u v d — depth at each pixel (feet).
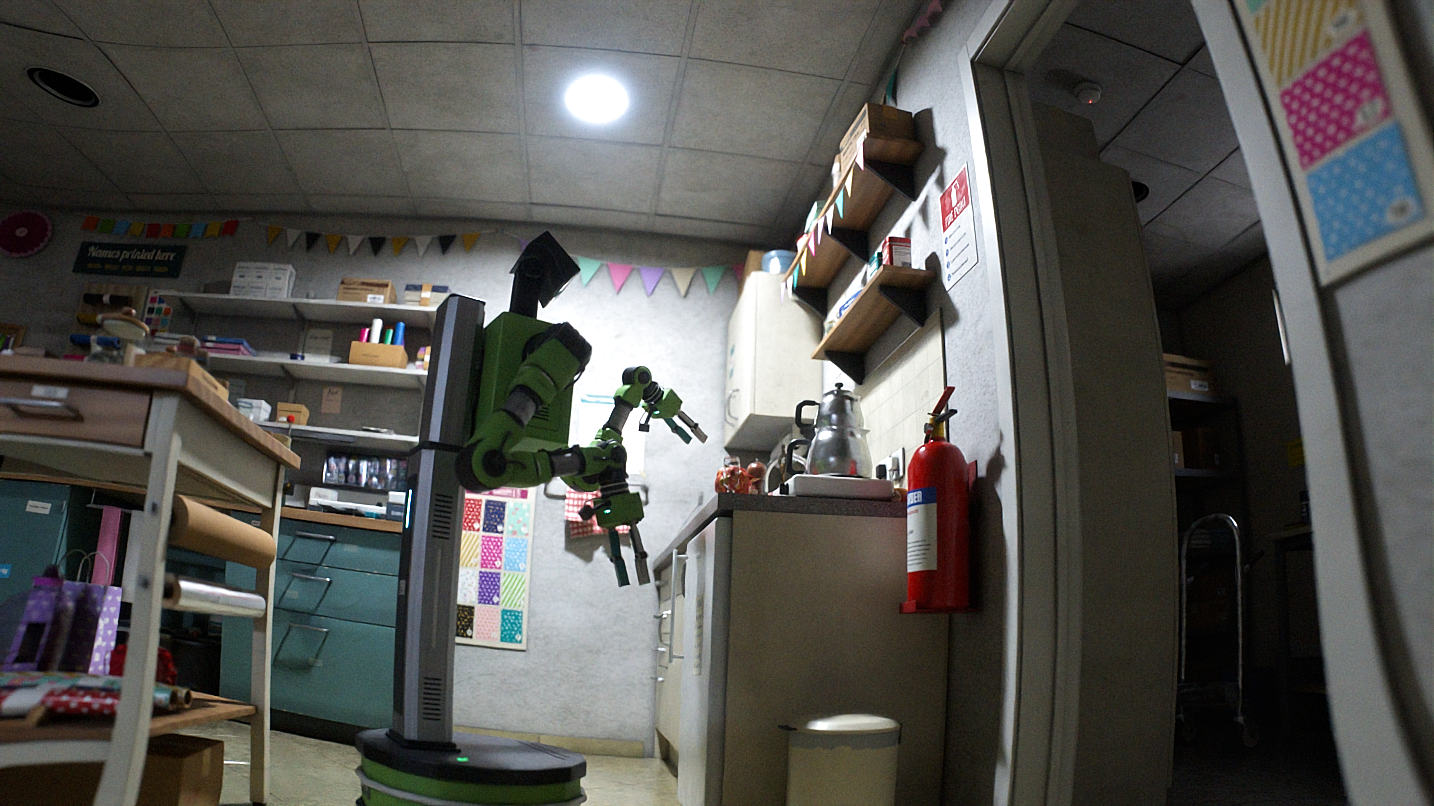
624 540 12.111
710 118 10.386
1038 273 6.062
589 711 11.309
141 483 5.119
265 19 7.937
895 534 6.643
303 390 11.879
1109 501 6.327
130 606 10.159
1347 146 2.650
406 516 5.610
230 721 8.488
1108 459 6.433
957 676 6.206
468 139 10.830
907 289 7.714
